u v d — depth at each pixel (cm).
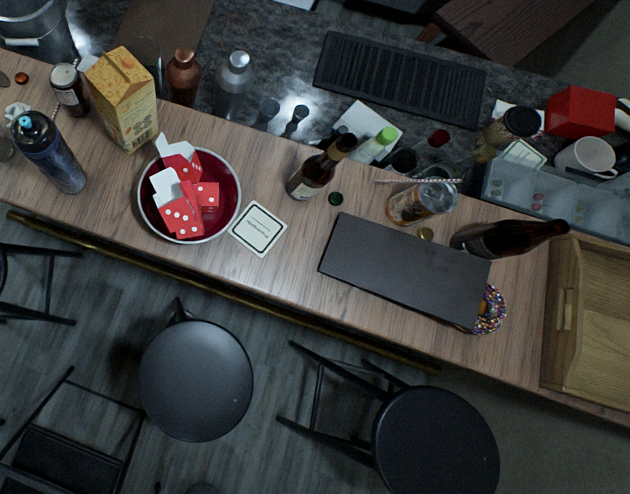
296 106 91.4
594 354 68.6
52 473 120.7
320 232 75.8
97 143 81.3
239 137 81.1
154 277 180.7
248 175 79.0
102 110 70.1
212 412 96.7
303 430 139.8
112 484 119.8
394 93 99.9
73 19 107.9
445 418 95.6
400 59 102.0
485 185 86.8
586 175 84.8
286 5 107.9
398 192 77.6
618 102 93.5
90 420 165.9
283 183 78.4
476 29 118.3
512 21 118.8
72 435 164.6
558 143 96.3
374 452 94.3
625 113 93.1
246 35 105.7
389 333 70.9
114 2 109.1
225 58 103.9
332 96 100.6
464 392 145.7
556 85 100.4
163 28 106.1
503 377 68.8
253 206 77.1
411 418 95.6
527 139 96.7
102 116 74.0
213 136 81.3
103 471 120.7
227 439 163.2
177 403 97.4
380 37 104.8
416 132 97.7
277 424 164.4
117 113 63.1
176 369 99.4
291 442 162.6
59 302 178.5
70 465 121.2
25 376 170.7
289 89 101.3
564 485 102.8
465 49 123.3
